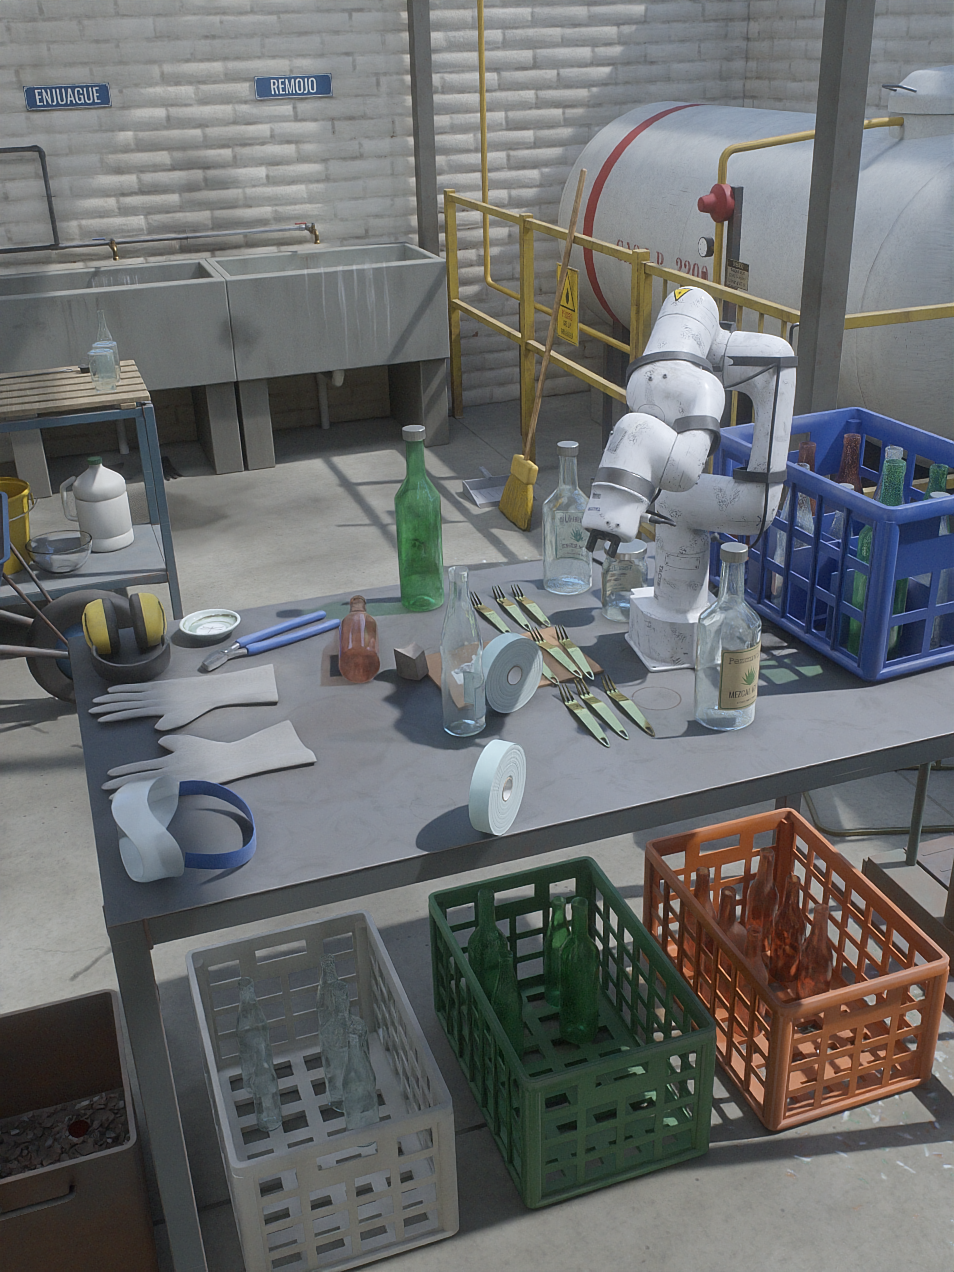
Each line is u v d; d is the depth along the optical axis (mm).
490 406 6299
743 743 1677
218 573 4448
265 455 5477
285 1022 2313
